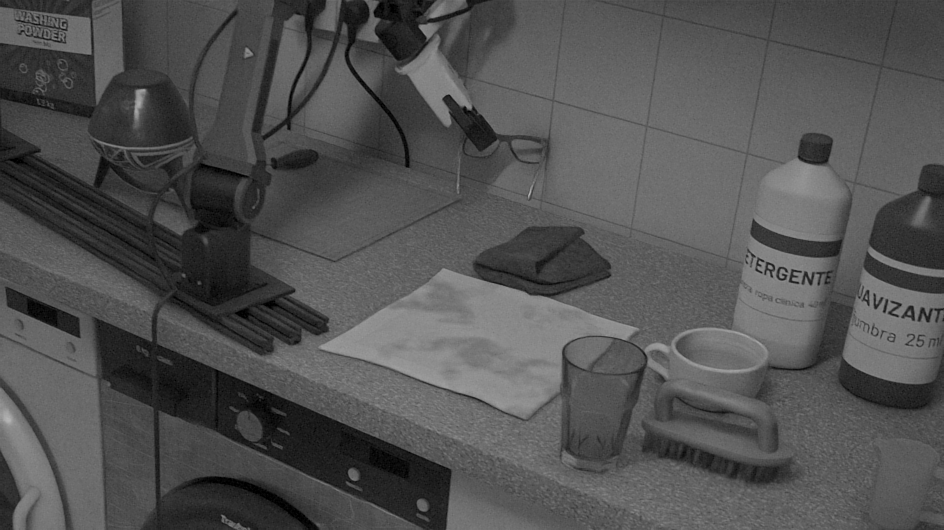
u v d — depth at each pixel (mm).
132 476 2325
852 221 2109
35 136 2549
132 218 2242
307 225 2276
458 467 1817
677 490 1724
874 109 2031
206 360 2014
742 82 2127
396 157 2545
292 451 2080
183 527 2225
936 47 1952
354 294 2103
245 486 2187
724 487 1731
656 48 2186
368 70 2510
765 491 1727
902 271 1802
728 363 1919
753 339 1887
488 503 1865
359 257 2199
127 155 2212
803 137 1842
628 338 2010
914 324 1823
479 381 1903
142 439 2275
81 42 2557
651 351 1887
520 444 1796
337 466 2038
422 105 2472
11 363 2400
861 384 1892
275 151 2510
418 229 2281
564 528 1807
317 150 2527
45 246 2205
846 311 2094
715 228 2240
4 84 2669
